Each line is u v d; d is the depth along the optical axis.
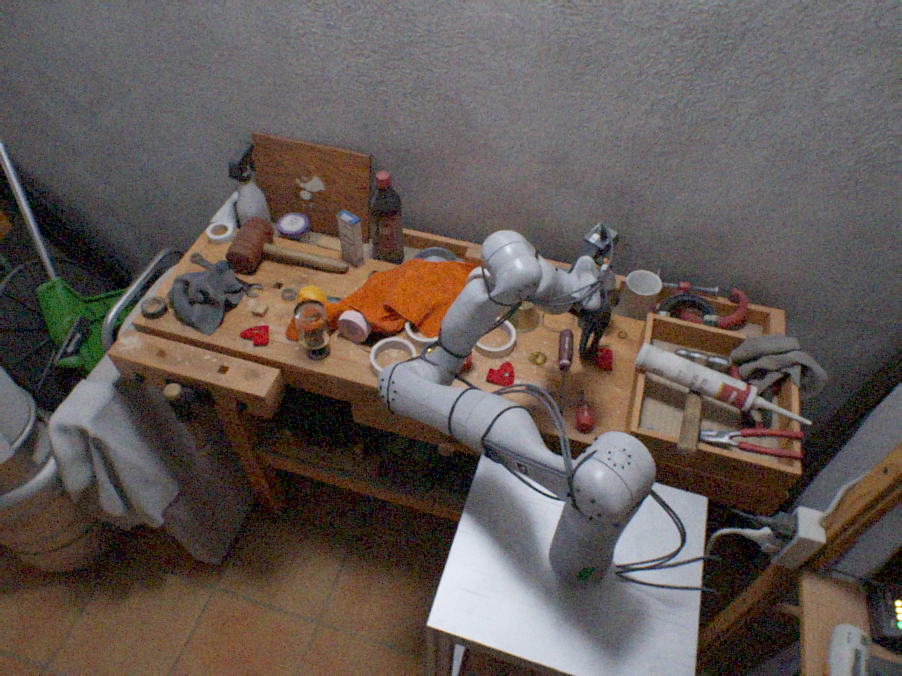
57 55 1.589
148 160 1.767
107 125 1.713
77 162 1.861
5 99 1.758
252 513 2.065
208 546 1.872
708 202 1.357
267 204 1.673
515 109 1.335
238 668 1.785
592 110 1.288
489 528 1.126
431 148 1.466
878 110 1.133
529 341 1.403
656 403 1.298
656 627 1.028
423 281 1.434
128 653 1.806
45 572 1.942
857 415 1.561
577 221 1.493
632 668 0.990
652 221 1.435
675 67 1.180
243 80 1.480
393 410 1.149
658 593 1.060
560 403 1.297
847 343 1.526
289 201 1.649
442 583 1.066
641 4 1.117
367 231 1.633
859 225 1.299
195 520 1.800
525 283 0.940
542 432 1.267
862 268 1.370
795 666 1.252
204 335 1.402
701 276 1.505
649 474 0.848
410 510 2.078
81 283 1.836
